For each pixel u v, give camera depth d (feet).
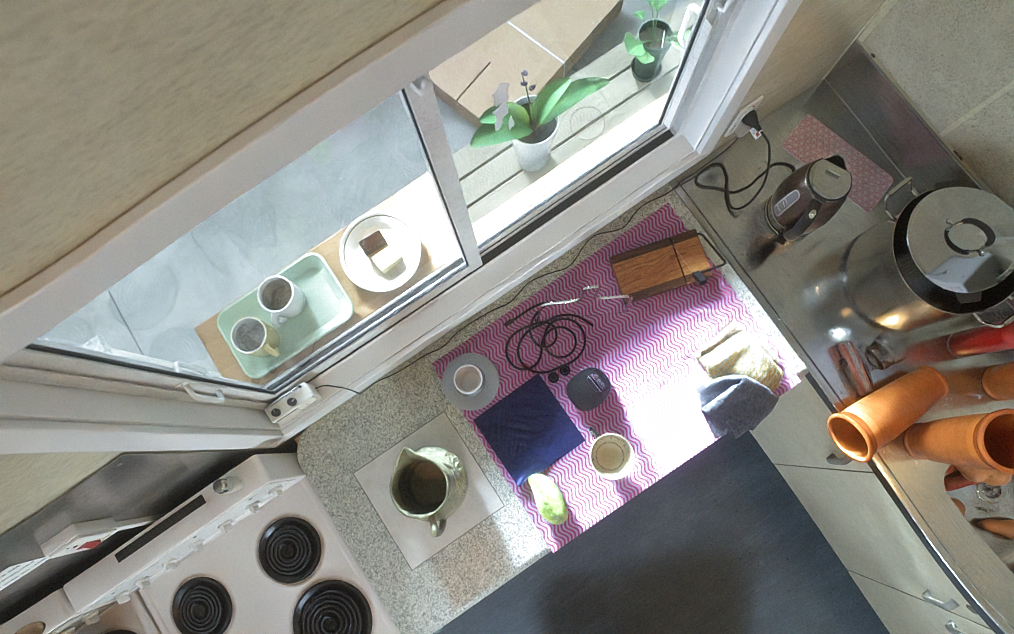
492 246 4.821
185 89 1.470
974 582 4.757
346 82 1.721
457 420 5.108
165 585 5.172
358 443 5.129
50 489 3.075
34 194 1.469
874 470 4.975
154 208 1.698
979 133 4.444
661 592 7.676
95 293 1.848
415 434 5.113
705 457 7.854
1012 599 4.733
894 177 5.204
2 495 2.814
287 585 5.114
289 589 5.114
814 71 4.963
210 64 1.451
